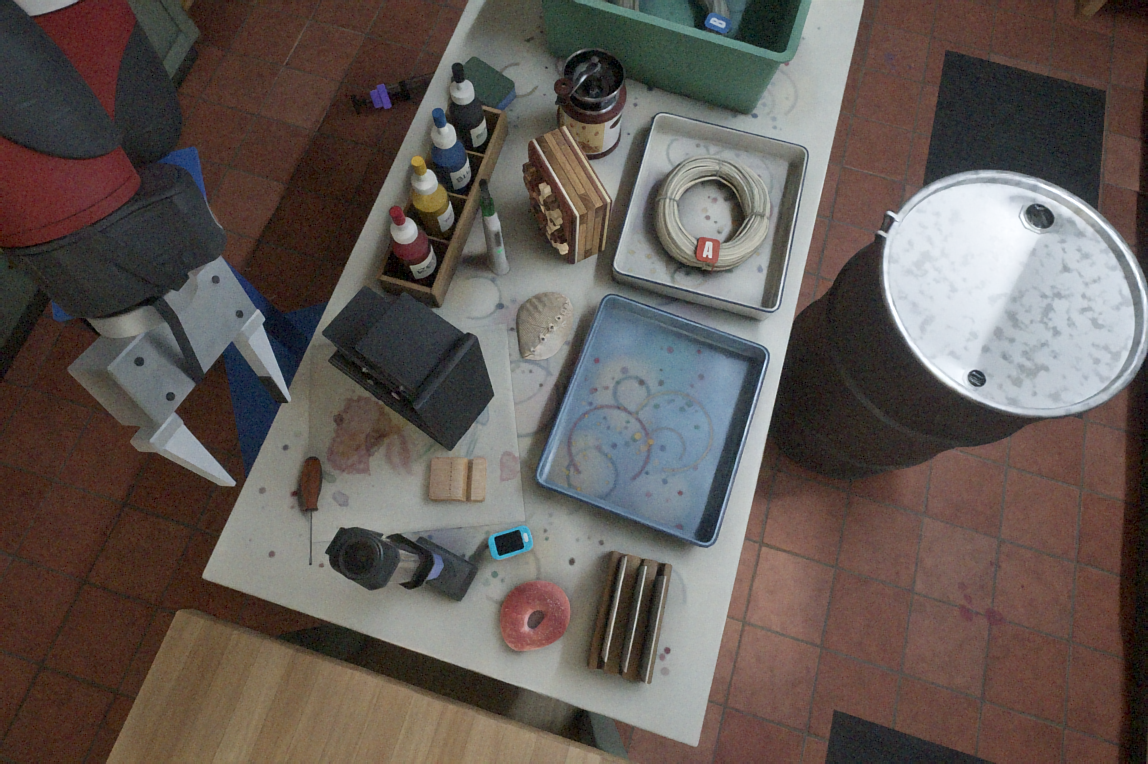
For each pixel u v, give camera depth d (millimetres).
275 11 2170
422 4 2194
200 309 447
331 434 917
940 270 1129
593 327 932
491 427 925
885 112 2103
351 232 1930
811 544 1689
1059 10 2246
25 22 317
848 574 1668
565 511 893
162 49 1900
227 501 1689
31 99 314
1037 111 2111
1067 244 1149
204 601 1615
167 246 387
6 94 306
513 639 823
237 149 2010
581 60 972
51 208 337
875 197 2007
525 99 1096
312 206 1955
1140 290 1106
